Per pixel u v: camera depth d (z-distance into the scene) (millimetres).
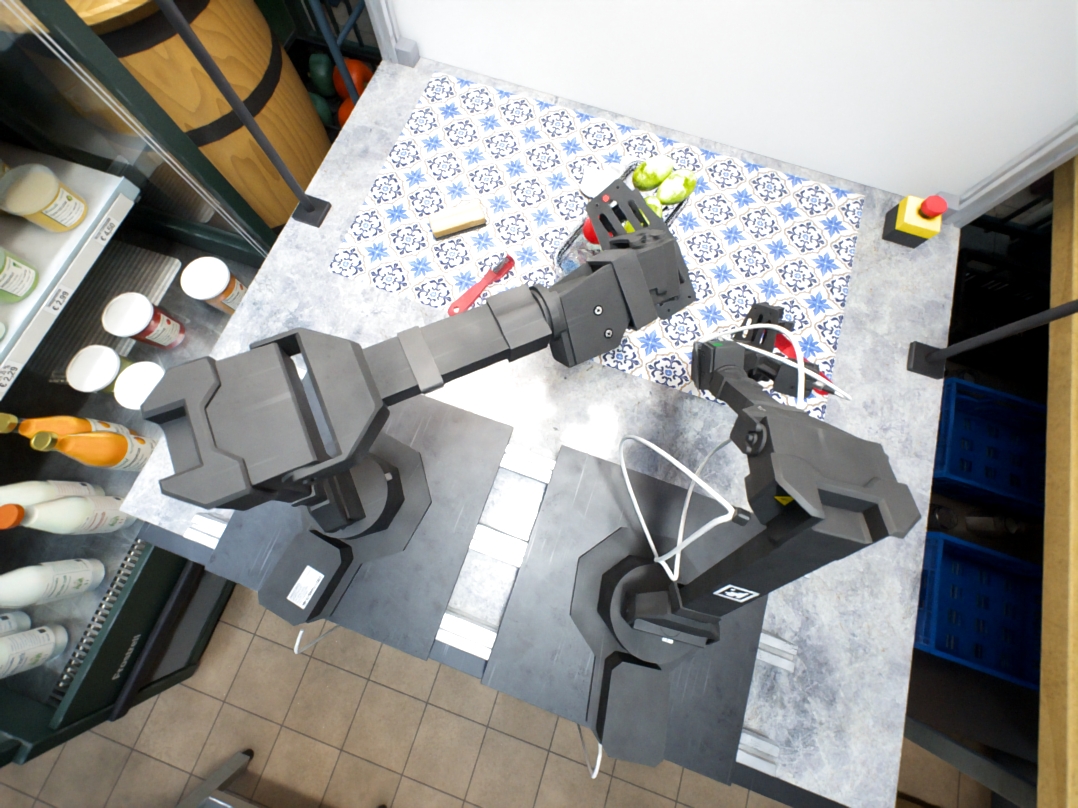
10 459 1076
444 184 874
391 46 919
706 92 820
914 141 775
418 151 894
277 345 278
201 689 1281
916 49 656
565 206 860
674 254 321
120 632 965
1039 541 1215
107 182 933
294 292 811
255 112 1078
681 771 1237
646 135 908
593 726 586
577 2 755
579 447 739
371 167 885
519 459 700
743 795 1224
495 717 1268
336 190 870
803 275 825
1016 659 1127
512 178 878
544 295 297
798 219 859
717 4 689
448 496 671
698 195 872
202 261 1078
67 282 884
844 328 800
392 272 822
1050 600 690
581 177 881
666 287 325
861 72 707
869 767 623
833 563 694
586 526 661
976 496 1186
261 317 797
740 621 629
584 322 311
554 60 865
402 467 673
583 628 617
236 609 1338
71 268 883
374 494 591
